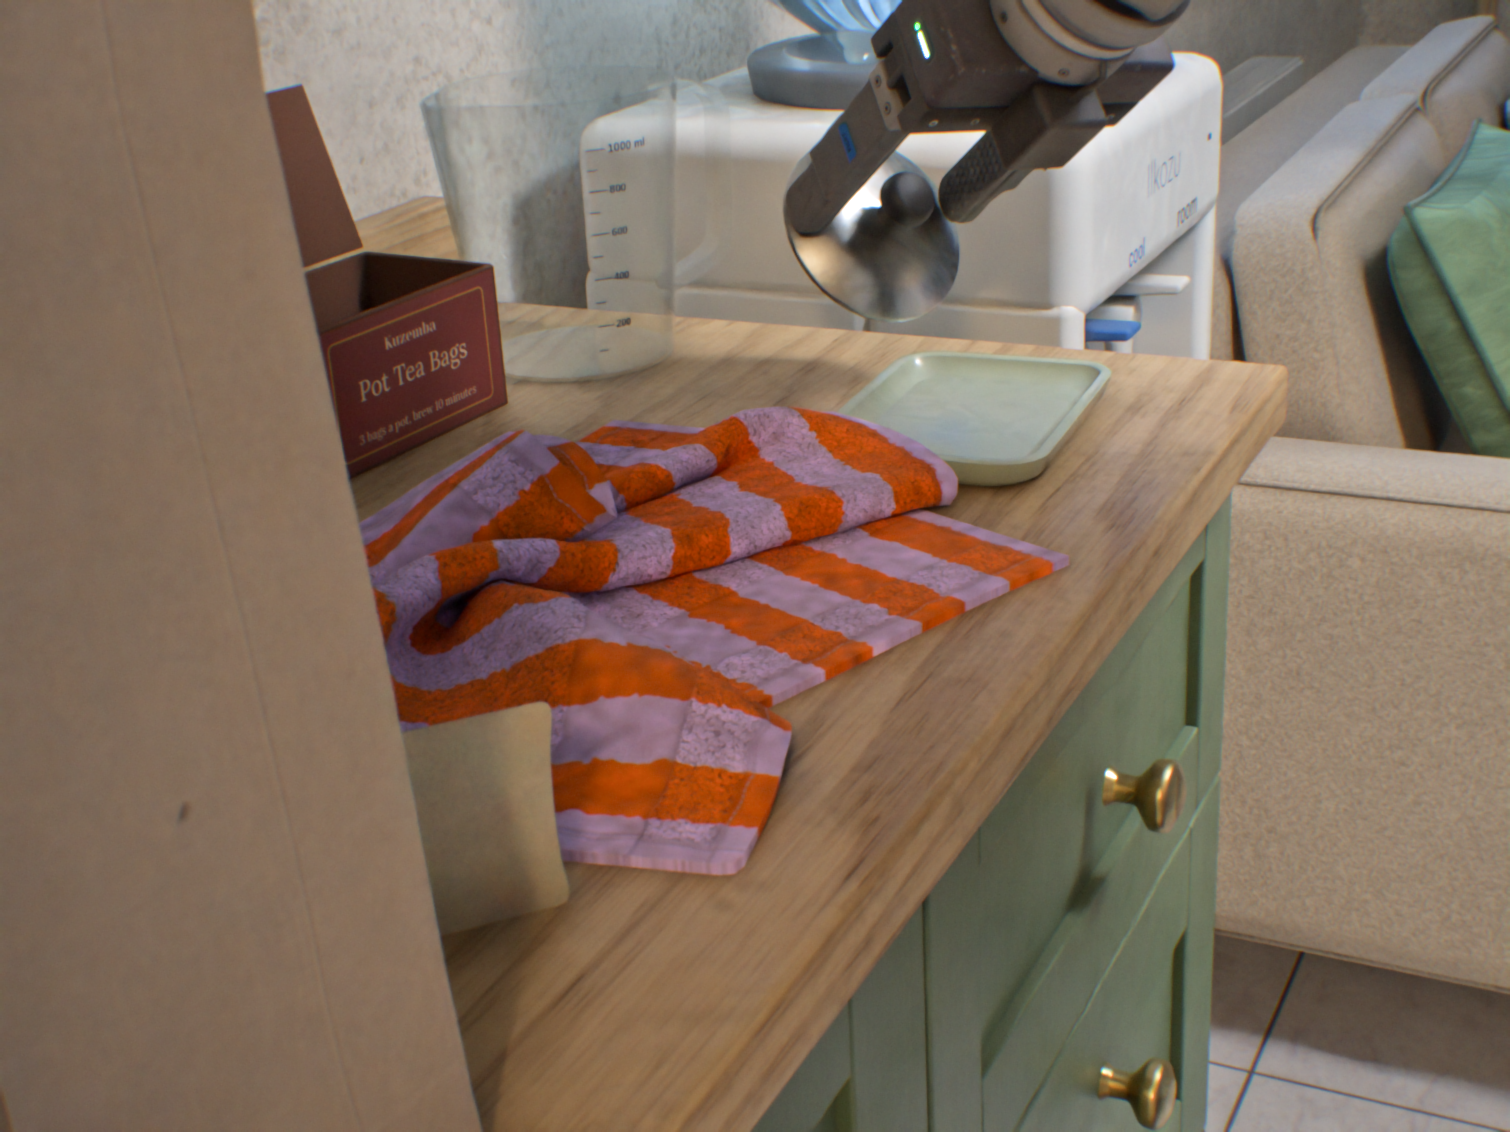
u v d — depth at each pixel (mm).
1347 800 1703
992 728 633
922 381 955
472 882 530
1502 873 1662
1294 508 1635
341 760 405
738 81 1292
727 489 809
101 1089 373
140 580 366
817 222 901
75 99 347
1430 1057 1871
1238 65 2847
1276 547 1646
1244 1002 1966
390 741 416
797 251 920
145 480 365
